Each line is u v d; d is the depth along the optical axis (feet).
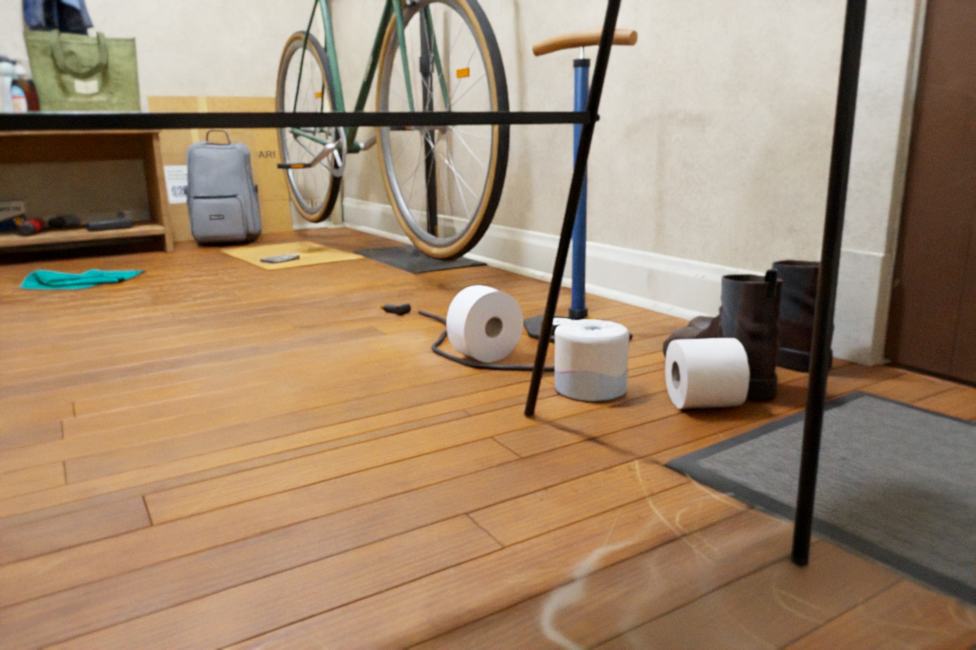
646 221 5.743
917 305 4.038
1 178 8.988
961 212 3.775
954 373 3.923
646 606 2.149
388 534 2.561
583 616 2.110
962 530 2.488
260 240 9.806
